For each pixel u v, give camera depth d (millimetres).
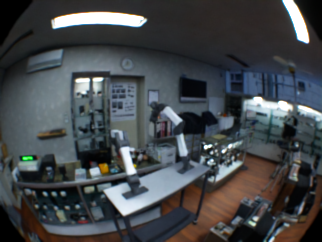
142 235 1048
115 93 2669
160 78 2879
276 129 3099
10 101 1036
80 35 1443
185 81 3135
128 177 903
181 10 1099
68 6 571
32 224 506
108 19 1273
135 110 2982
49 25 716
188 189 2382
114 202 803
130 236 756
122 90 2739
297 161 503
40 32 716
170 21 1405
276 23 618
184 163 1263
